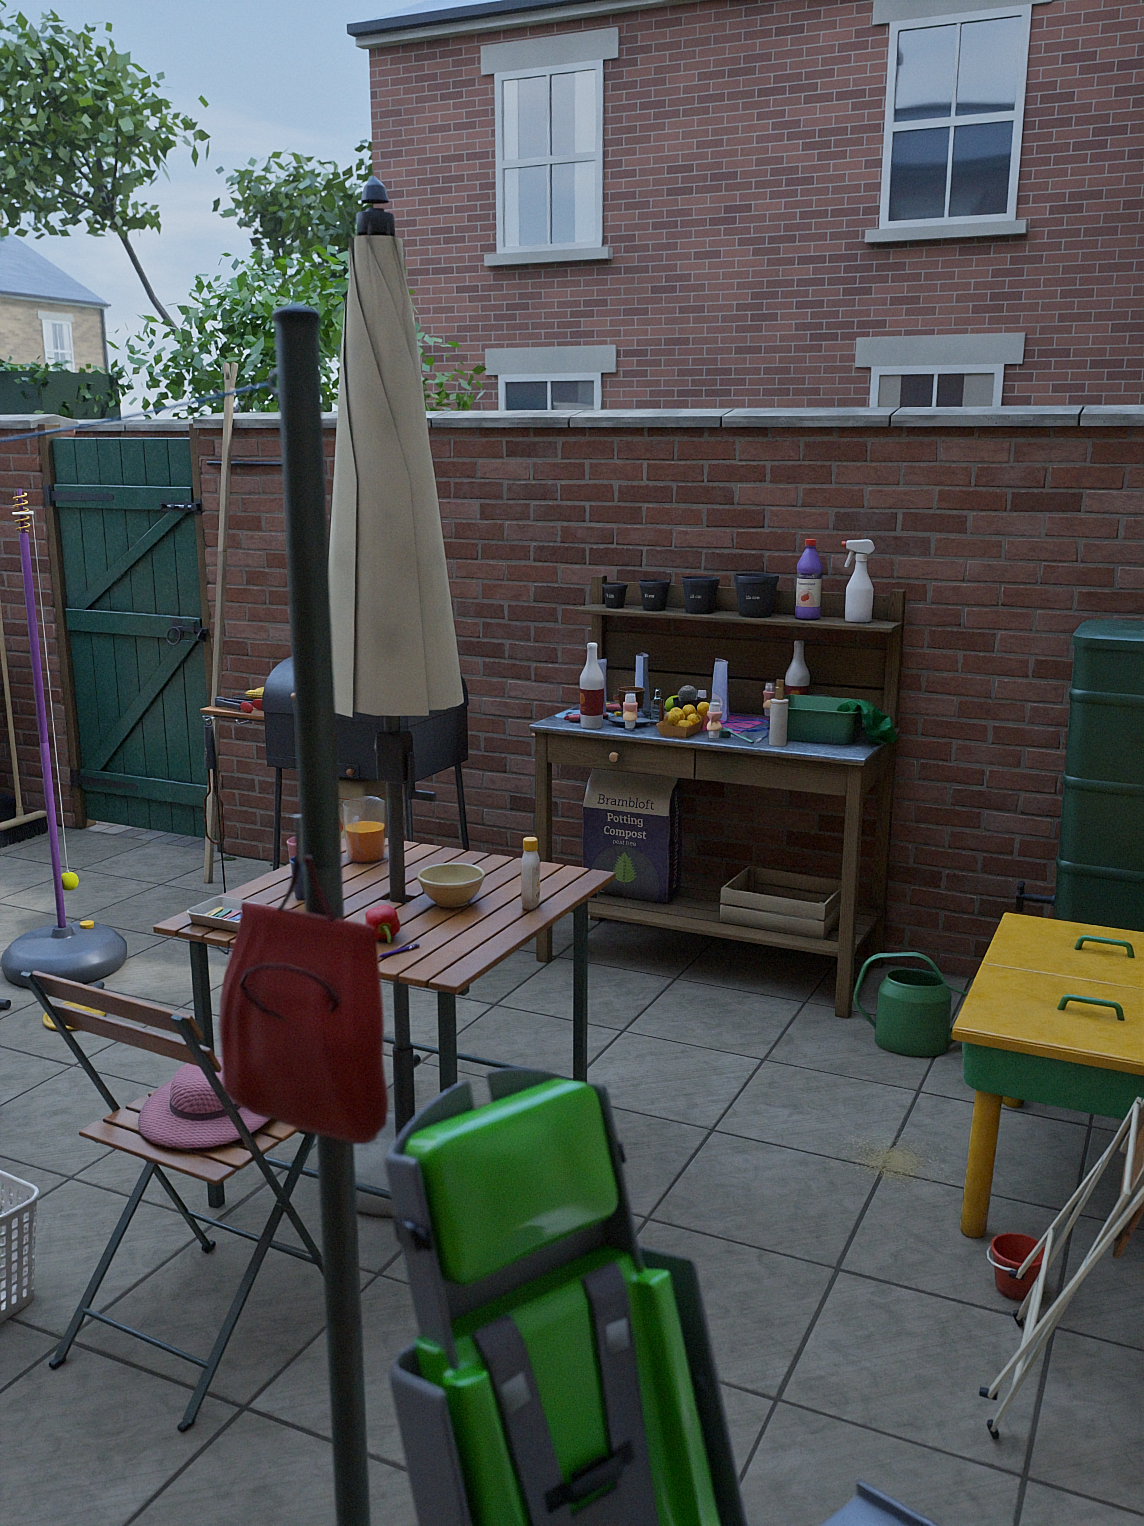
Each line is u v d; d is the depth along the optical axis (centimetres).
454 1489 131.8
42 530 592.4
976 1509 228.2
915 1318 277.9
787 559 449.2
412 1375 140.6
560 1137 147.0
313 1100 161.4
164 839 608.9
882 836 450.2
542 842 455.5
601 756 438.6
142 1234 306.7
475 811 525.8
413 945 284.0
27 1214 282.9
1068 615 414.7
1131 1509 228.5
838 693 448.2
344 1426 180.4
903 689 442.1
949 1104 367.6
